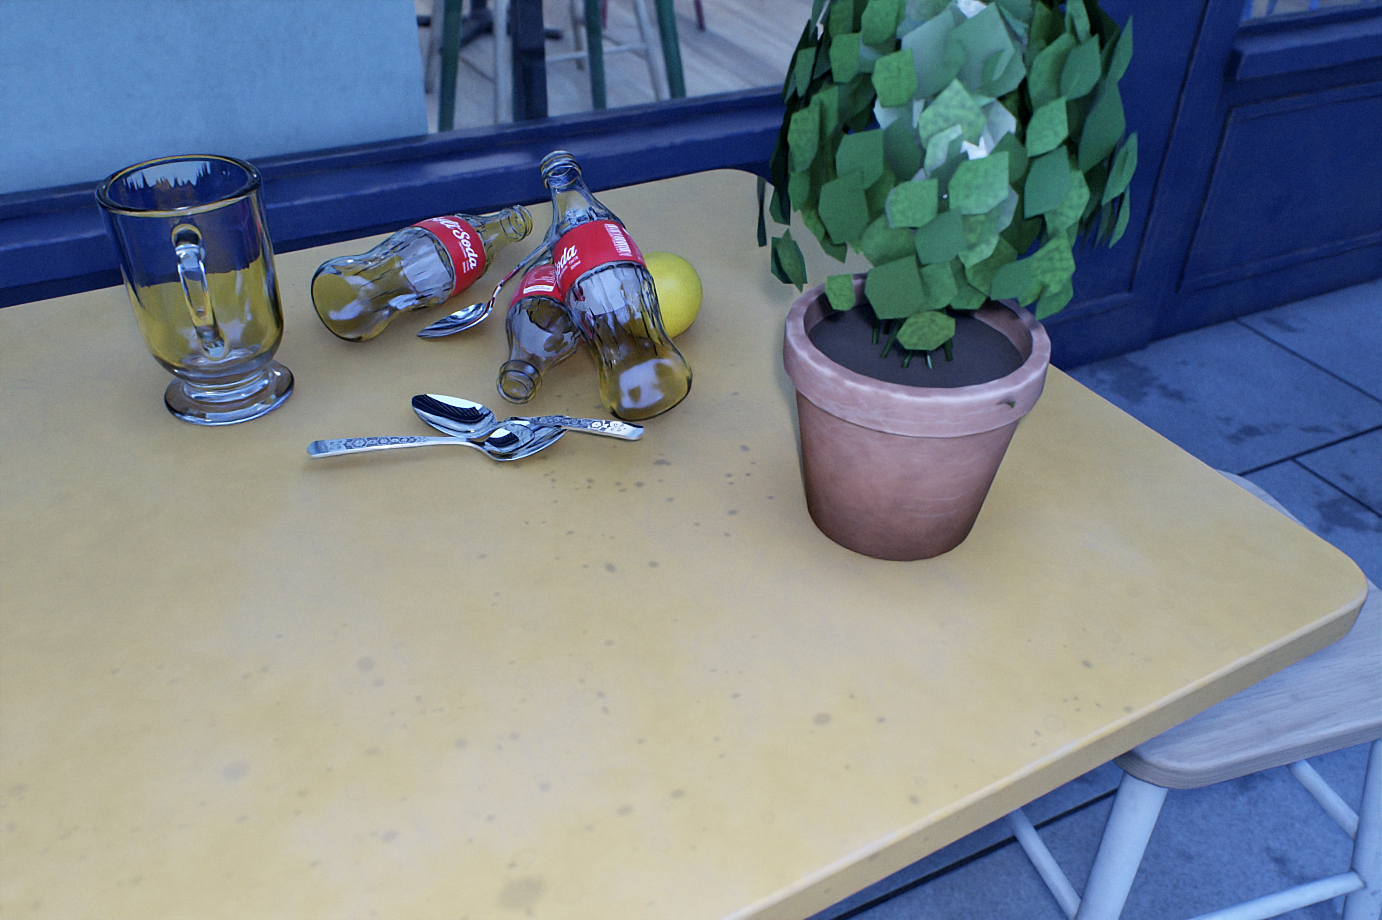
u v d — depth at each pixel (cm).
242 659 49.4
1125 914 123.7
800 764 45.4
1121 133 42.7
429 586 53.4
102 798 43.4
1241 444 197.2
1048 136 41.0
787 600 53.1
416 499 58.7
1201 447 196.2
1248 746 84.8
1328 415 205.2
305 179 137.3
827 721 47.2
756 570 54.8
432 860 41.5
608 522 57.5
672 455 62.3
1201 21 183.6
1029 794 46.5
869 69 42.1
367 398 66.3
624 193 91.3
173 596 52.5
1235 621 52.6
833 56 42.4
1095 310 209.3
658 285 68.1
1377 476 190.3
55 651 49.6
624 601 52.8
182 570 54.0
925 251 42.8
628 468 61.3
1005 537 57.2
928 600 53.3
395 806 43.4
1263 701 88.5
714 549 56.0
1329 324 233.0
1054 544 56.8
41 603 52.0
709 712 47.5
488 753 45.5
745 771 45.1
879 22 41.5
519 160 143.6
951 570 55.1
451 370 69.0
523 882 40.9
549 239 71.1
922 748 46.2
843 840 42.6
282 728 46.4
